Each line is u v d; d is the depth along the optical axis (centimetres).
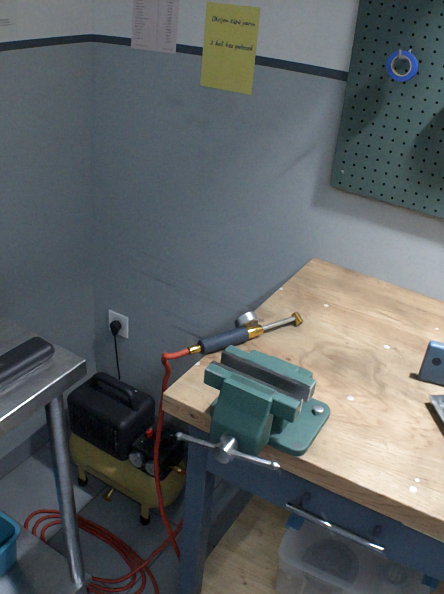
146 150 155.8
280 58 125.2
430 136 112.7
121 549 159.2
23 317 164.6
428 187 117.4
